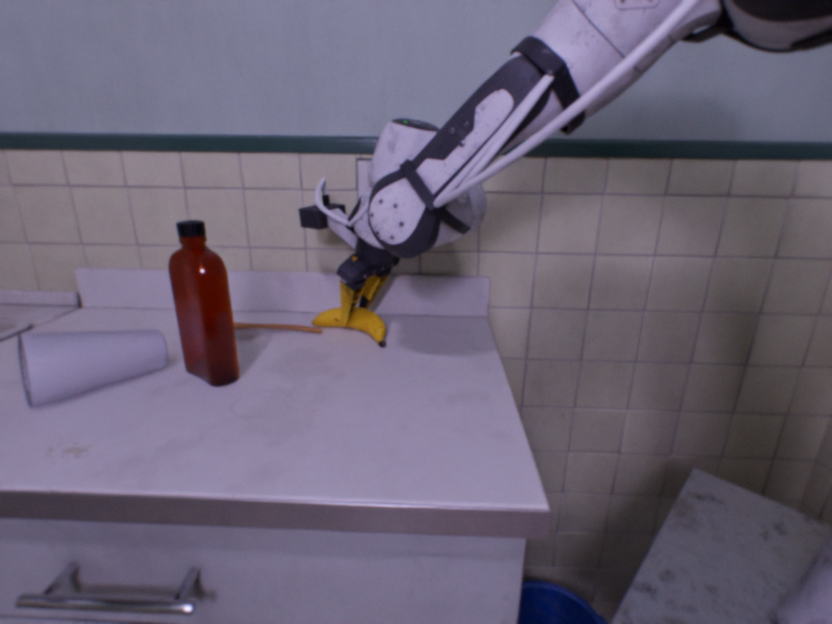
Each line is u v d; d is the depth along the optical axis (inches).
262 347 27.16
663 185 30.35
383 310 33.10
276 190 31.40
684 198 30.57
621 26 14.72
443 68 28.88
